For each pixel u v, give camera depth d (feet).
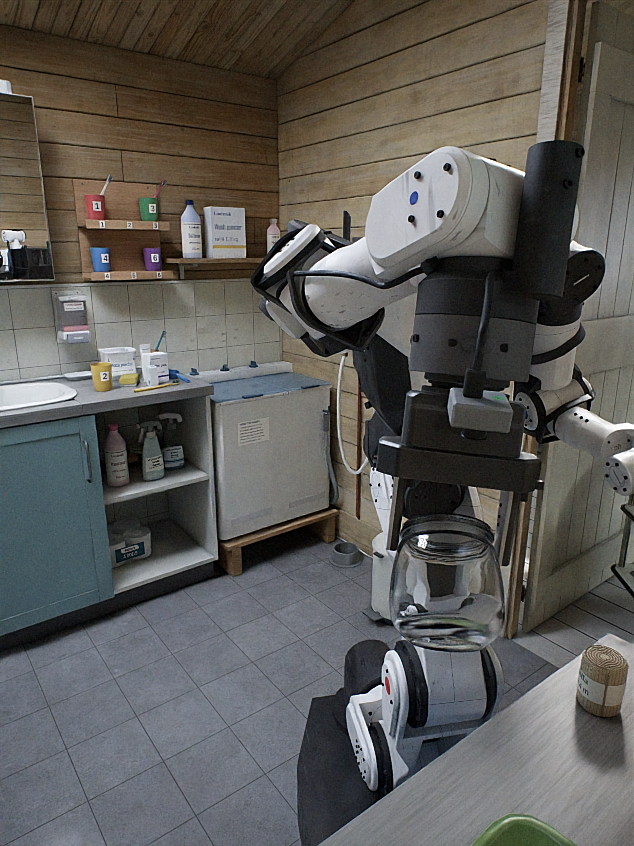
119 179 7.613
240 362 9.280
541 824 1.650
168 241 8.180
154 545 8.272
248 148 8.586
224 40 7.482
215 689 6.064
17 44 6.638
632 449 3.005
